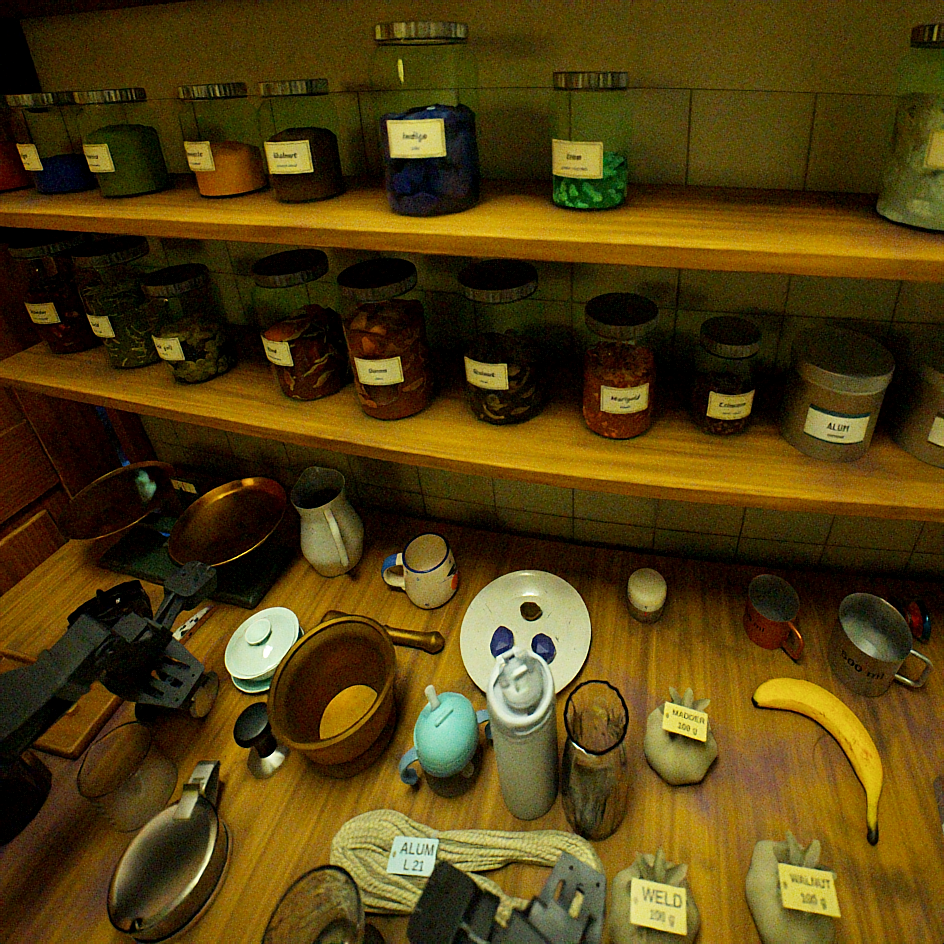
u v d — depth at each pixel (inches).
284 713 20.36
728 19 21.80
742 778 21.32
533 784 18.78
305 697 22.50
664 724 20.38
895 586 29.95
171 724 22.94
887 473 20.45
